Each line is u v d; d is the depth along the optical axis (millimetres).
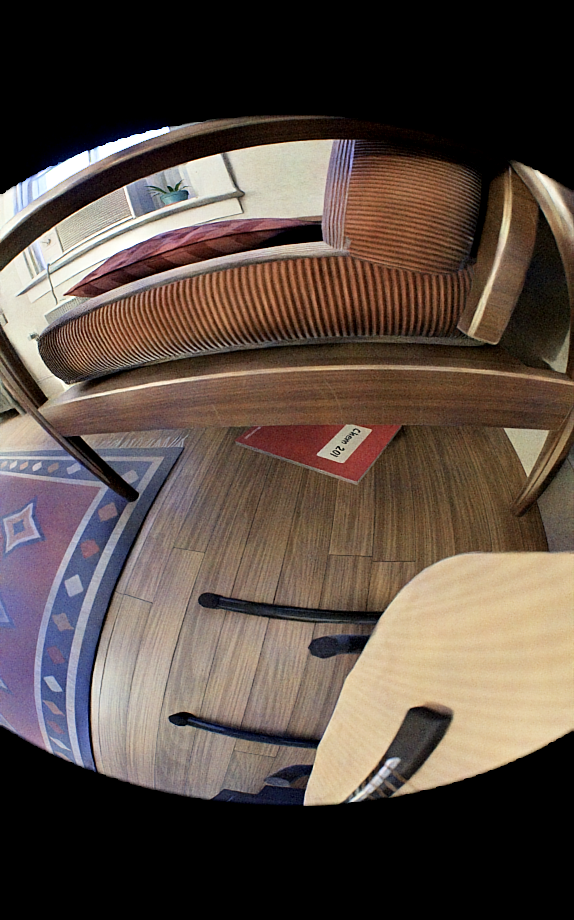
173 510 461
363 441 499
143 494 494
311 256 150
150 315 198
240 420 248
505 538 320
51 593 335
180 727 147
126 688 202
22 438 861
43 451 711
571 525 243
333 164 57
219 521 432
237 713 180
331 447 500
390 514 394
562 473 282
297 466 495
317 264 154
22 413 1080
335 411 223
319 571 347
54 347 232
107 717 133
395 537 365
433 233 100
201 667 246
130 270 224
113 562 386
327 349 244
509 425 198
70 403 251
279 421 242
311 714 175
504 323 144
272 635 282
